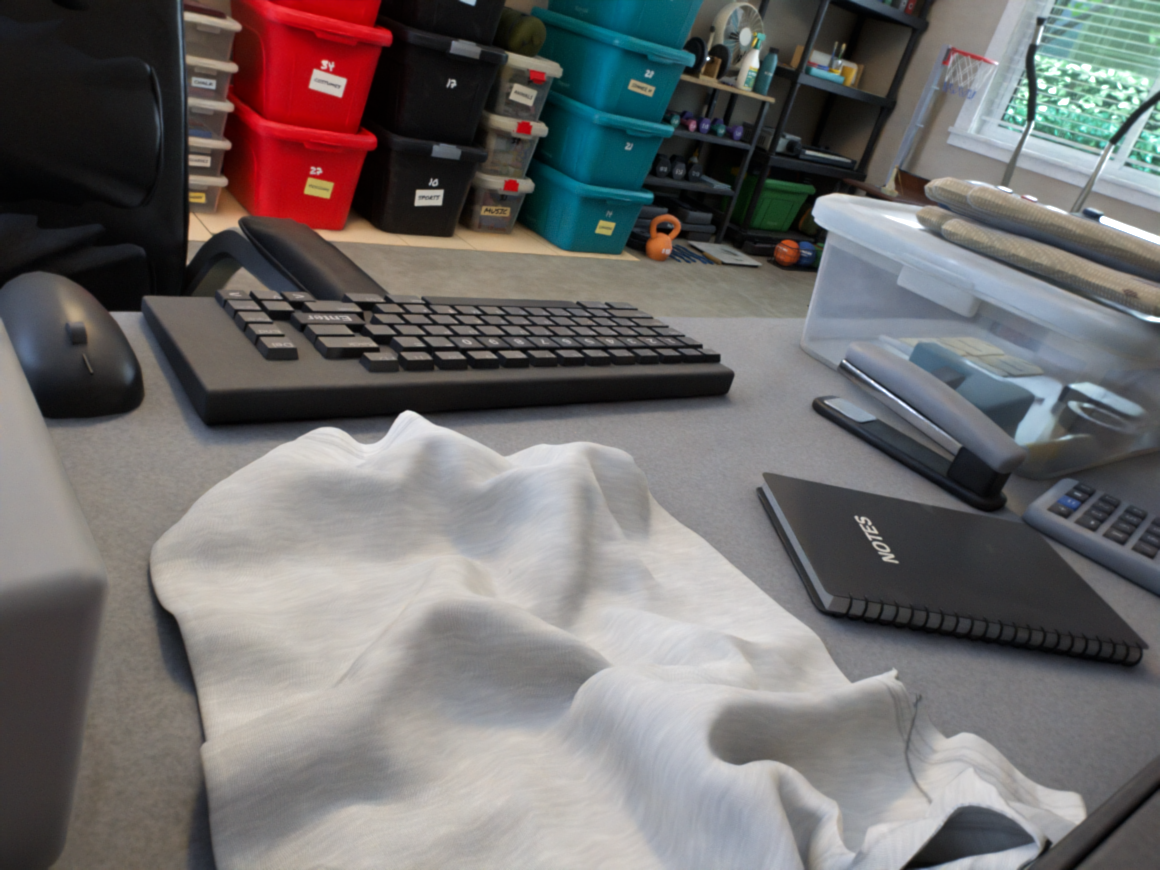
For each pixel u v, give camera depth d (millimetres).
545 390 518
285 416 426
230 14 3238
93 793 233
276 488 341
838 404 646
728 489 494
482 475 381
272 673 277
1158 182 4169
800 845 255
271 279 848
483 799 250
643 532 410
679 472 496
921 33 4898
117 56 826
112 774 239
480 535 371
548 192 3810
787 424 608
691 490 481
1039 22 3815
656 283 3752
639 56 3485
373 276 2877
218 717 261
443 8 3017
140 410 404
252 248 883
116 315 483
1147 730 392
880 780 312
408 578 328
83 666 159
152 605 298
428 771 256
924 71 4901
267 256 820
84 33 800
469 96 3230
